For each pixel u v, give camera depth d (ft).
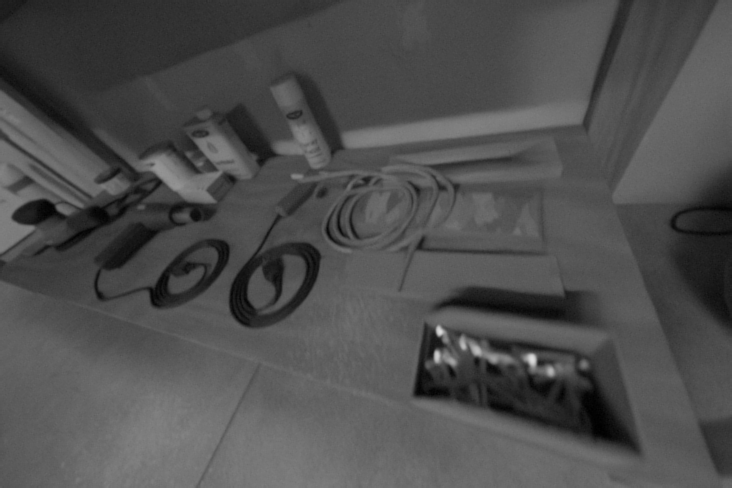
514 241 1.155
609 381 0.669
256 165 2.419
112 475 1.856
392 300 1.168
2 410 2.568
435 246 1.292
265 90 2.187
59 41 2.392
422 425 1.528
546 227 1.182
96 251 2.340
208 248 1.857
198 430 1.886
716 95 1.426
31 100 2.885
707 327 1.444
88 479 1.887
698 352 1.389
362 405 1.686
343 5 1.581
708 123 1.530
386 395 0.930
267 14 1.736
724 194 1.810
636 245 1.839
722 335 1.405
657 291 1.623
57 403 2.425
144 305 1.650
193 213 2.074
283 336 1.210
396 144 2.038
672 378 0.748
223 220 2.049
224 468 1.680
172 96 2.525
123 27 2.103
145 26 2.043
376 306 1.171
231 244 1.807
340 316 1.191
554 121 1.752
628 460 0.527
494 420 0.626
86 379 2.513
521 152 1.466
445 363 0.871
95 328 2.973
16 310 3.751
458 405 0.665
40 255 2.649
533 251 1.124
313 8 1.636
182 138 2.972
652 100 1.347
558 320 0.926
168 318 1.510
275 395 1.889
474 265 1.099
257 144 2.709
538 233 1.104
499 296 0.985
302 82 2.039
